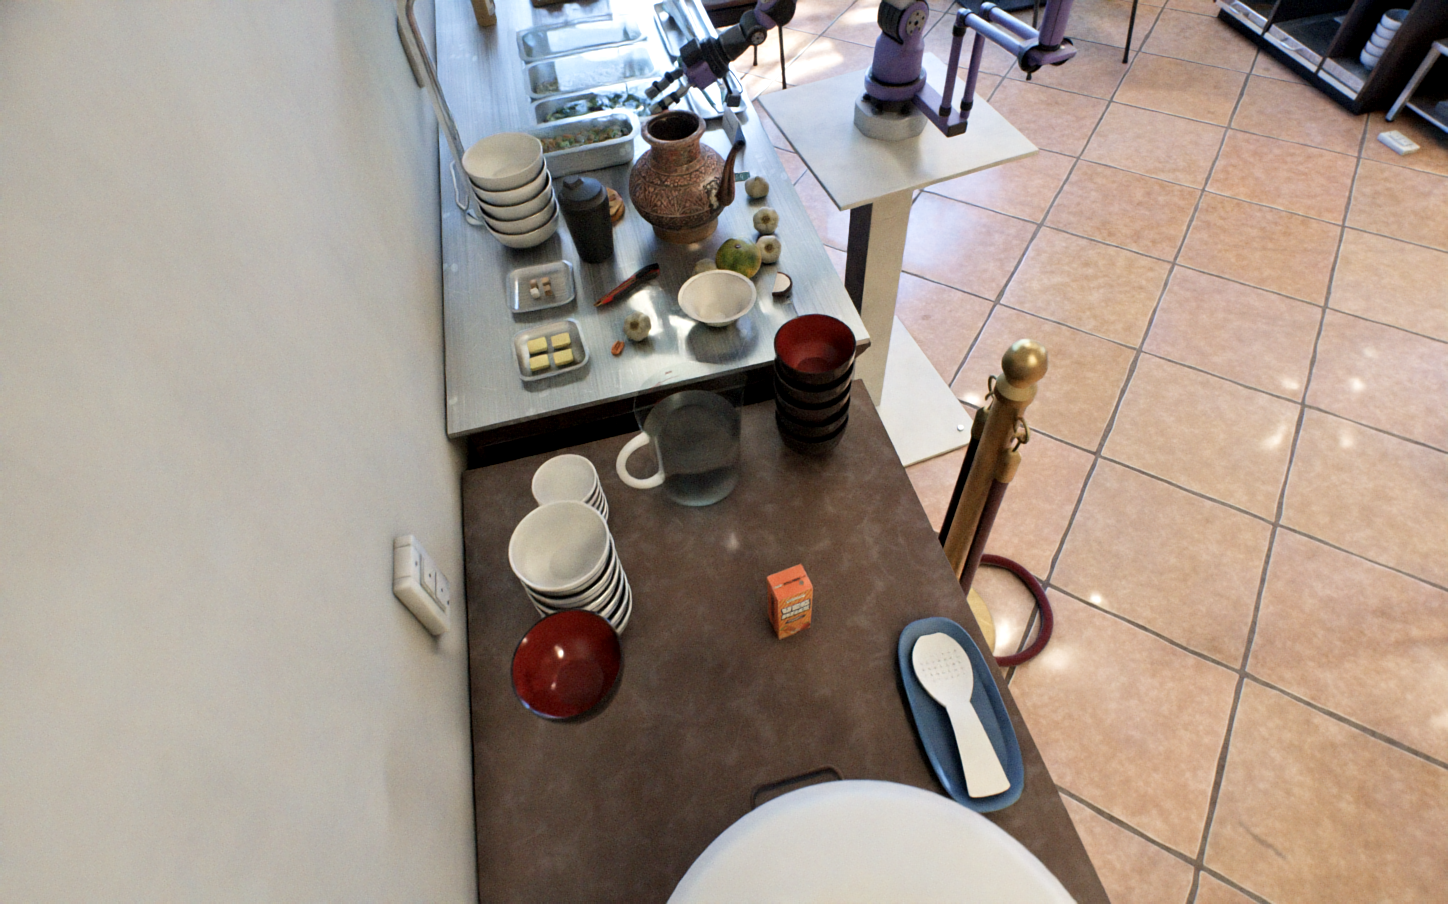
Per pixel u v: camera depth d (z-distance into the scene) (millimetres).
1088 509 2010
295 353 720
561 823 894
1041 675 1759
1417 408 2138
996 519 2009
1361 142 2875
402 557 844
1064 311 2444
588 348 1270
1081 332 2385
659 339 1273
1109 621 1825
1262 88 3126
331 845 583
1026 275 2553
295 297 750
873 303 1891
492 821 900
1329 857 1511
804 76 3400
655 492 1163
